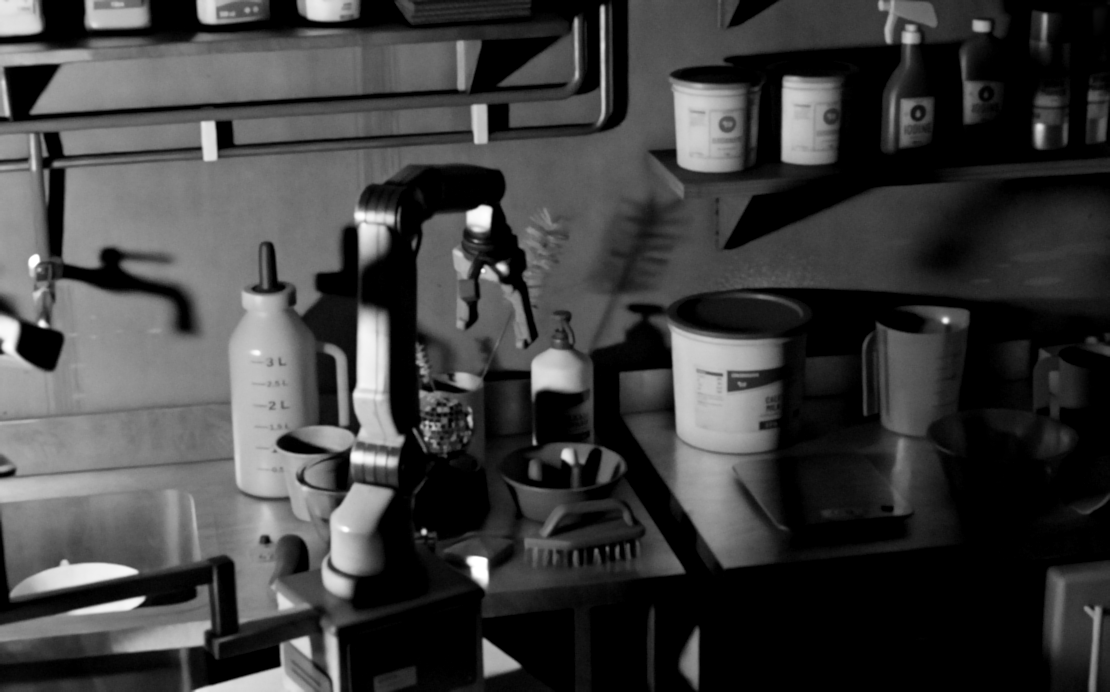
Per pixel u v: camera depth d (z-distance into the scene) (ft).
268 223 10.848
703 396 10.877
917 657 10.080
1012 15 11.302
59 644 9.263
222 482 10.839
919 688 10.134
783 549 9.826
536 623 11.817
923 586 9.971
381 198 8.367
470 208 8.978
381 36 10.012
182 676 9.623
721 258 11.388
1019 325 11.856
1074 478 10.354
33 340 7.572
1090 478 10.358
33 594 7.935
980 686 10.199
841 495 10.253
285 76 10.642
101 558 10.793
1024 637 10.165
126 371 10.932
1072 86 11.092
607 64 10.857
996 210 11.620
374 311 8.433
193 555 10.741
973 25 10.924
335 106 10.611
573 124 11.008
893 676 10.083
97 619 9.373
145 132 10.587
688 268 11.368
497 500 10.580
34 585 10.329
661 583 9.748
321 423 11.174
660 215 11.249
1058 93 10.938
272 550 10.035
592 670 11.820
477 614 8.663
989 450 10.671
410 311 8.549
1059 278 11.819
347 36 9.981
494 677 9.444
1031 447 10.604
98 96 10.488
